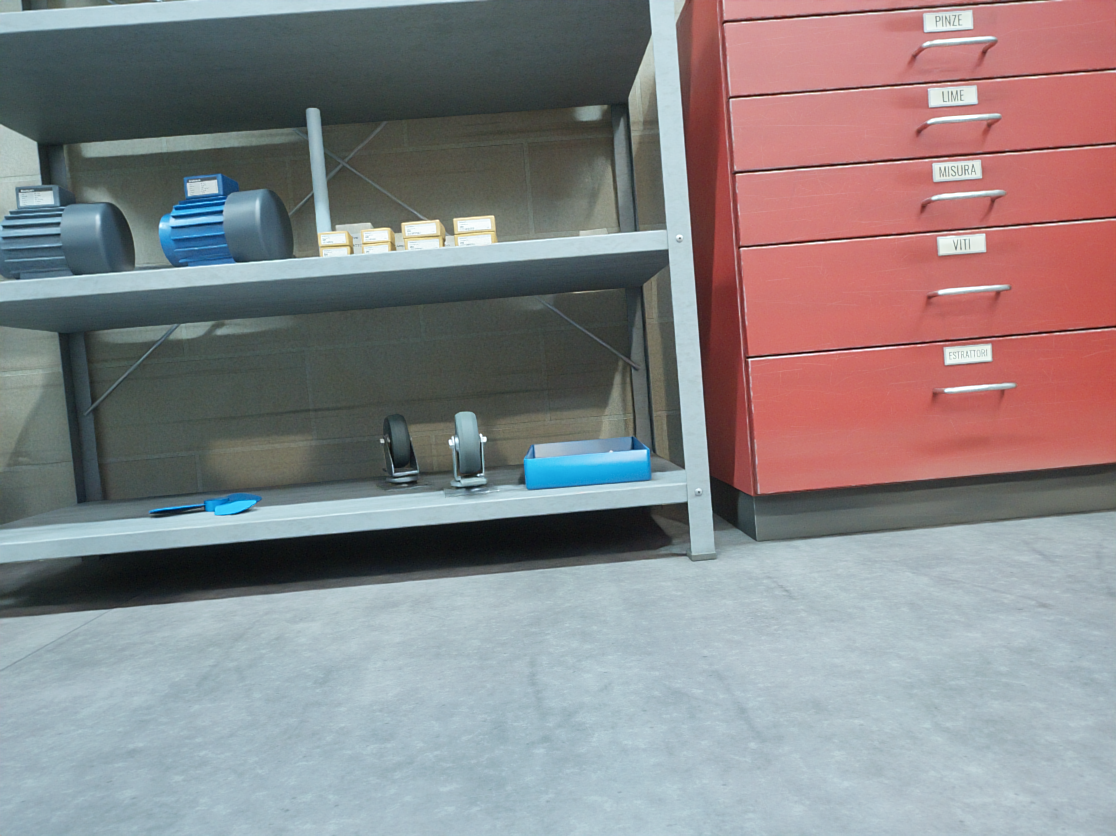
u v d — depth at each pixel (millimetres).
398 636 946
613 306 1689
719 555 1215
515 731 662
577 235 1680
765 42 1201
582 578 1146
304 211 1658
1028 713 618
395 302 1561
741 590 1018
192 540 1166
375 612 1059
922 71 1211
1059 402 1241
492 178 1669
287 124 1591
